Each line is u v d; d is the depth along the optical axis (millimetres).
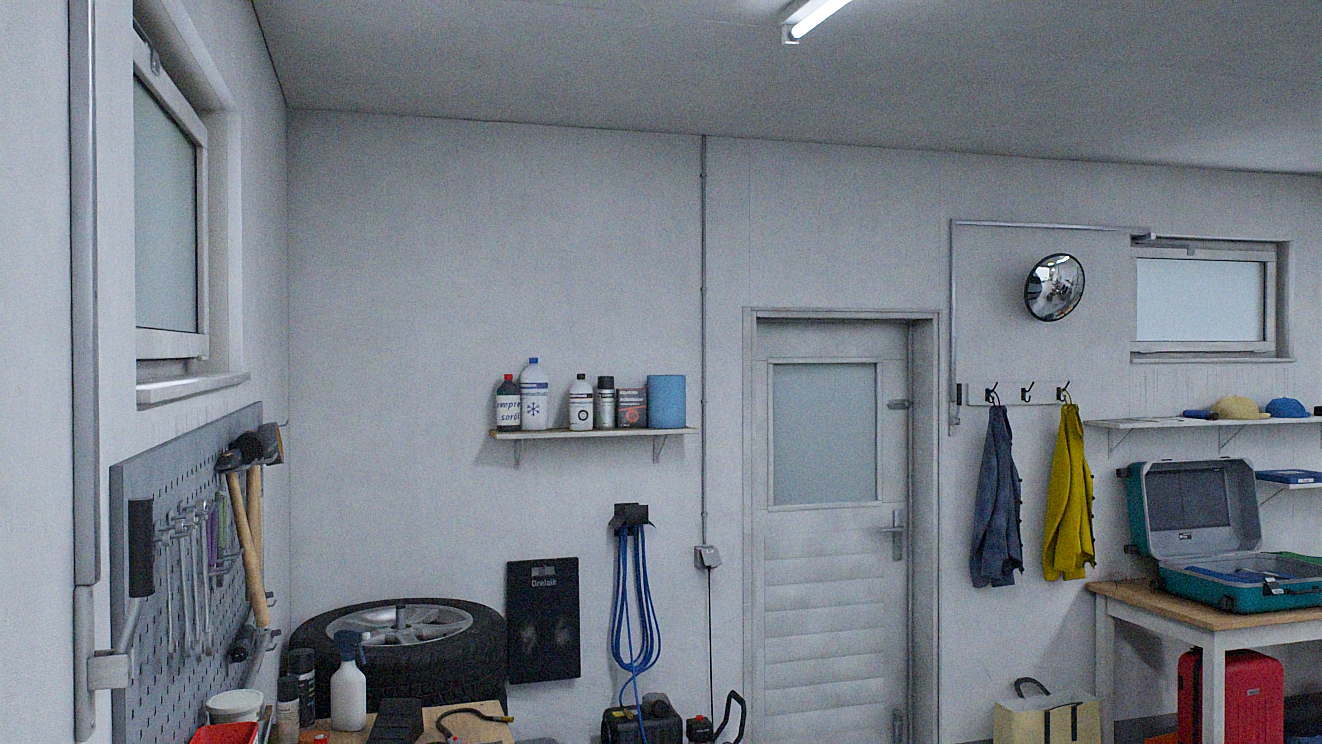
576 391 3427
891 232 3979
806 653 4084
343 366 3352
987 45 2636
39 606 804
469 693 2857
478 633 2944
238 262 2097
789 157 3840
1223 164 4345
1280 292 4696
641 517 3516
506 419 3406
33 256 795
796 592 4067
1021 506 4182
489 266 3496
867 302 3950
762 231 3809
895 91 3102
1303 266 4640
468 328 3477
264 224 2558
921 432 4135
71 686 889
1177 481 4365
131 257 1123
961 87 3057
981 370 4114
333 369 3342
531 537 3553
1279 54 2724
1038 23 2459
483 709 2520
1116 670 4342
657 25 2466
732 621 3791
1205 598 3864
